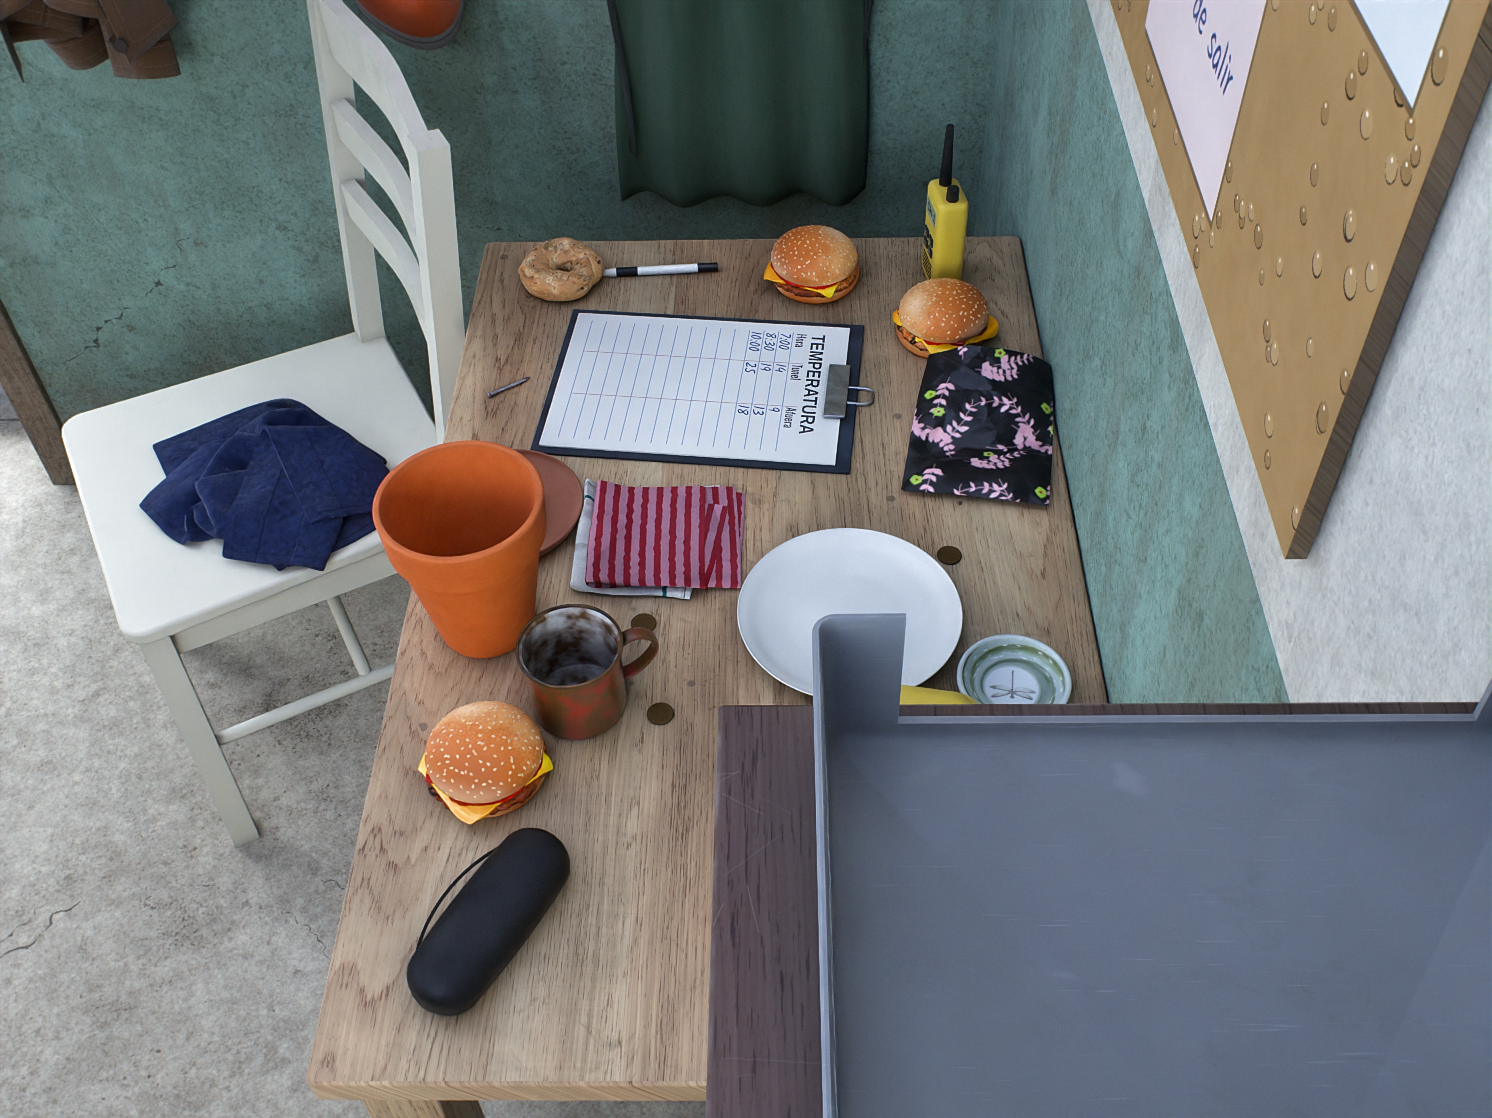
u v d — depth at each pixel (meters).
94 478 1.883
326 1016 1.088
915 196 2.097
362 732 2.167
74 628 2.312
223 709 2.200
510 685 1.289
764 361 1.564
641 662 1.262
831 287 1.619
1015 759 0.505
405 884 1.160
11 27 1.805
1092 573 1.336
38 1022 1.875
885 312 1.622
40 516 2.477
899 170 2.066
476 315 1.634
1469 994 0.445
